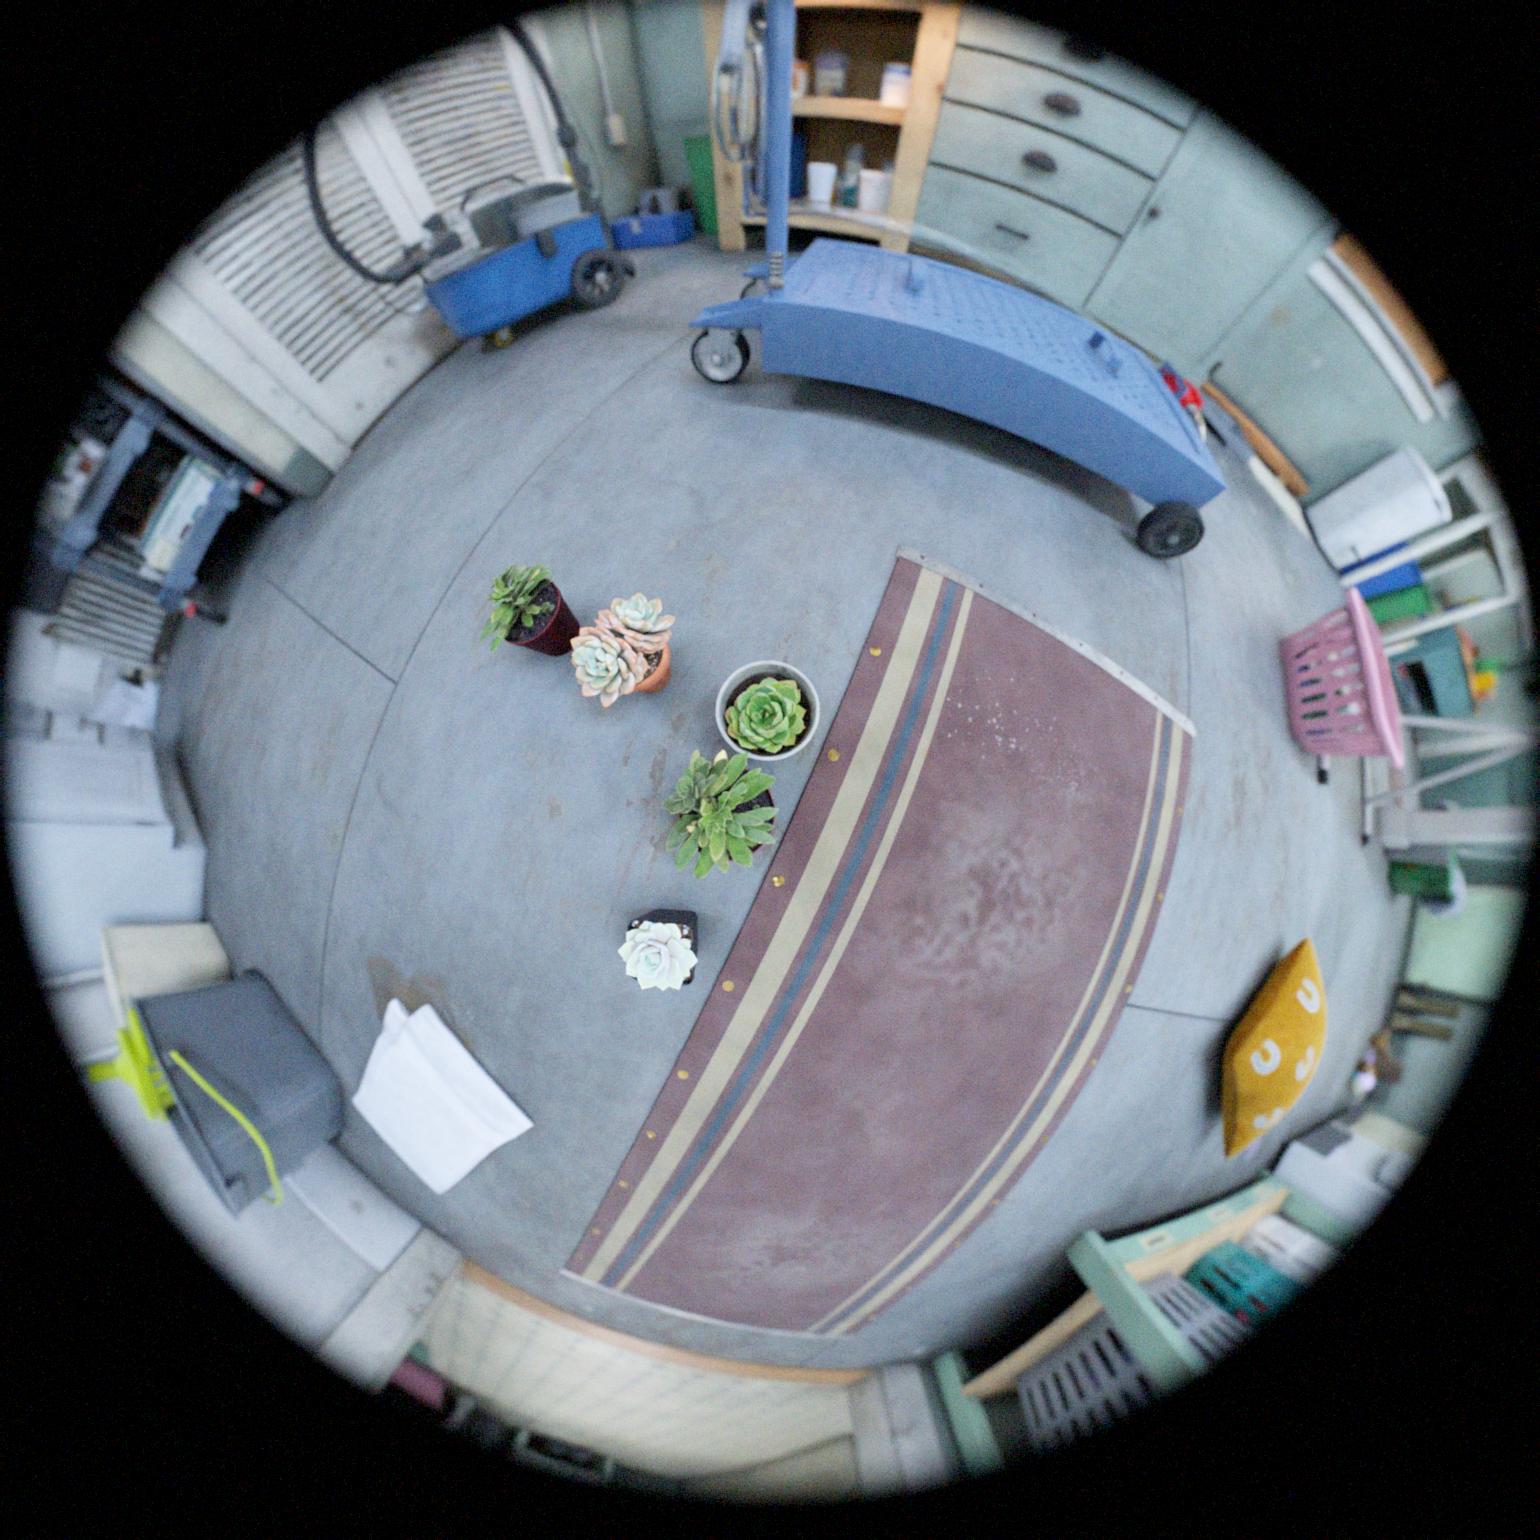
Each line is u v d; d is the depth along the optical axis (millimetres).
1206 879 344
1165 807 359
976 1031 316
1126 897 340
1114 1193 236
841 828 357
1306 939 258
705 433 455
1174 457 282
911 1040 316
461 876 345
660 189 534
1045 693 384
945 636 393
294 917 315
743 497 430
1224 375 476
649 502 429
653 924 285
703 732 376
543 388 497
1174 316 325
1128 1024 310
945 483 442
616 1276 219
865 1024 321
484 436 473
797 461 443
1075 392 281
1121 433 299
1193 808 363
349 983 305
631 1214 257
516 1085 297
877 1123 296
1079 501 451
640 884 349
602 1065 310
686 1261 237
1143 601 420
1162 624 414
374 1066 272
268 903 314
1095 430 317
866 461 446
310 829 344
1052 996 321
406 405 530
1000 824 358
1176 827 354
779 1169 282
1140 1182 234
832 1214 264
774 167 171
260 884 319
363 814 352
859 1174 279
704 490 432
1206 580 440
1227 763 375
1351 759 380
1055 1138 279
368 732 373
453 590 409
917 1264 231
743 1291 221
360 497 464
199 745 360
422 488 454
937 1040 316
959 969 331
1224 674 404
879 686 382
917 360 328
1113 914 337
